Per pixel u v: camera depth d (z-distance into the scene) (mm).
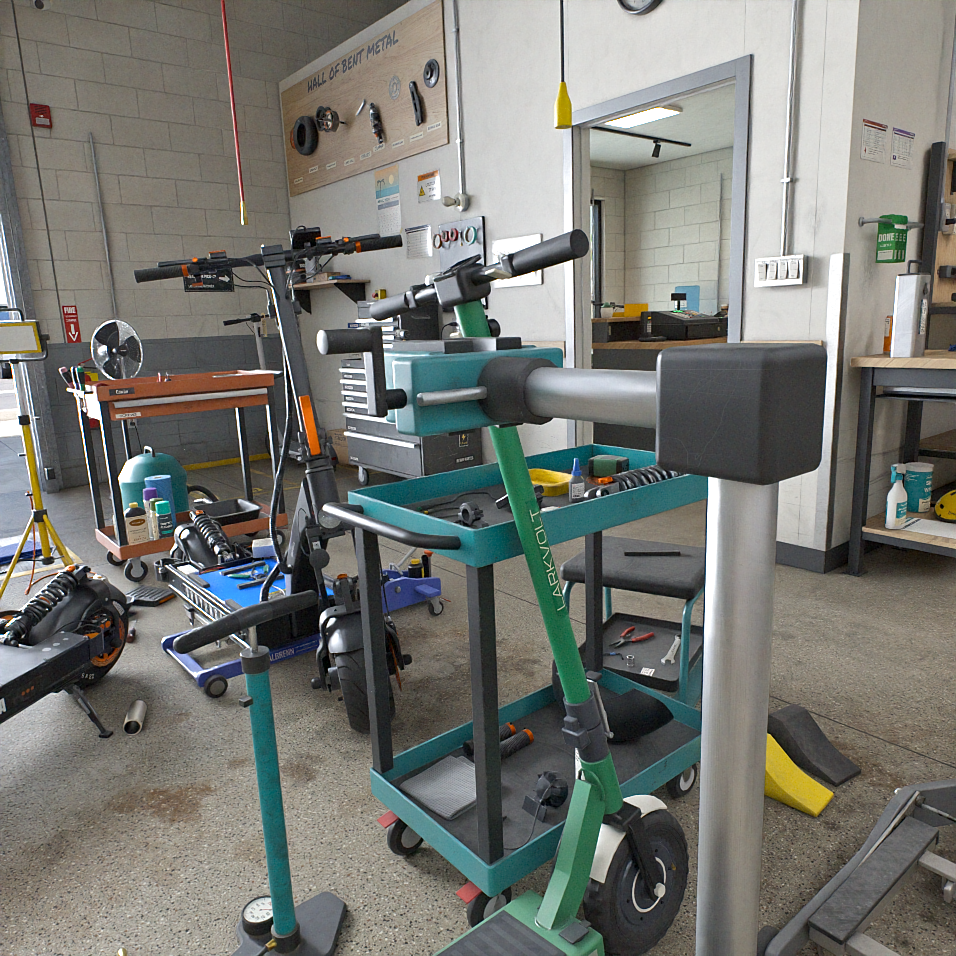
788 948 1236
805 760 1813
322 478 1978
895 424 3392
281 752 1983
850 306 2964
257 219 6136
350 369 4894
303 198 6077
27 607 2144
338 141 5499
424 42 4561
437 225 4781
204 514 2866
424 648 2579
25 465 6549
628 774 1598
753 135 3070
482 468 1649
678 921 1384
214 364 6080
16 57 4967
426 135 4694
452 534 1191
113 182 5434
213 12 5700
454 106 4467
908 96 3025
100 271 5462
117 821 1729
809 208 2943
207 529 2784
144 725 2146
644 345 4683
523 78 4001
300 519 2050
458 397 569
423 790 1552
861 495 3050
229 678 2414
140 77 5449
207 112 5774
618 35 3495
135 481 3897
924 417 3592
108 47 5294
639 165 8533
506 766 1644
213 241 5939
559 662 1197
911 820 1474
